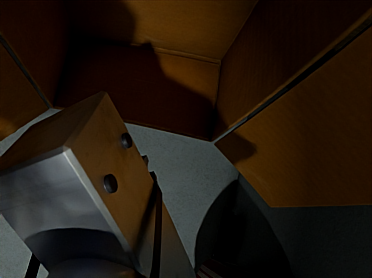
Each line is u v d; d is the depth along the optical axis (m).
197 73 0.312
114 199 0.087
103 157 0.089
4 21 0.200
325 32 0.100
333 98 0.116
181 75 0.318
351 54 0.090
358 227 0.275
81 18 0.324
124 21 0.304
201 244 0.813
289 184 0.212
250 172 0.268
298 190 0.204
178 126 0.314
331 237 0.328
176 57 0.322
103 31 0.338
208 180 0.830
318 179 0.170
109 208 0.083
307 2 0.116
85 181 0.079
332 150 0.140
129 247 0.087
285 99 0.154
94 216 0.084
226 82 0.274
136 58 0.338
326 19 0.098
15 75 0.267
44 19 0.268
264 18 0.181
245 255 0.618
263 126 0.197
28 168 0.085
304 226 0.409
